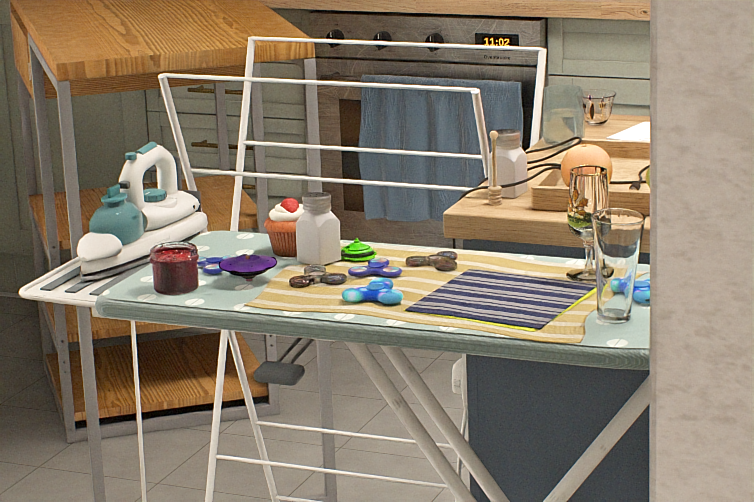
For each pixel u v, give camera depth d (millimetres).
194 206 2909
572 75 4592
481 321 2435
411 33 4660
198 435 4437
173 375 4636
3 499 4136
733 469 1000
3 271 5472
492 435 2892
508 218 2780
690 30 942
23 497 4141
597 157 2819
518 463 2888
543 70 3335
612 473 2832
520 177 2878
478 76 4625
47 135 4215
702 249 972
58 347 4353
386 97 4658
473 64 4658
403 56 4686
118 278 2737
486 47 3372
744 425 990
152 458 4318
